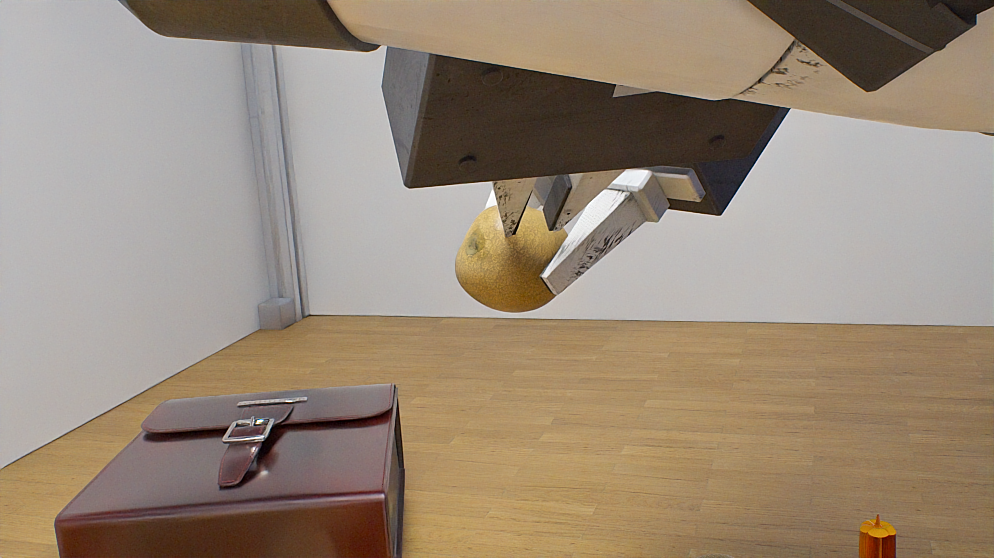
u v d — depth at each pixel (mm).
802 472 862
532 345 1277
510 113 312
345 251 1462
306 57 1411
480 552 764
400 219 1425
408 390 1140
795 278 1281
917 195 1216
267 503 649
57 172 1062
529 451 946
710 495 831
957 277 1223
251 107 1410
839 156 1232
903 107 149
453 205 1396
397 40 145
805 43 124
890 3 118
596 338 1288
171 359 1249
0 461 990
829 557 722
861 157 1225
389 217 1429
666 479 867
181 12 135
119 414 1126
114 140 1148
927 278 1234
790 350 1187
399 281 1447
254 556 654
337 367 1242
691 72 143
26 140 1021
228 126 1367
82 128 1098
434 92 294
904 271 1240
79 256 1094
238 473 681
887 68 126
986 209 1196
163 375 1234
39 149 1038
